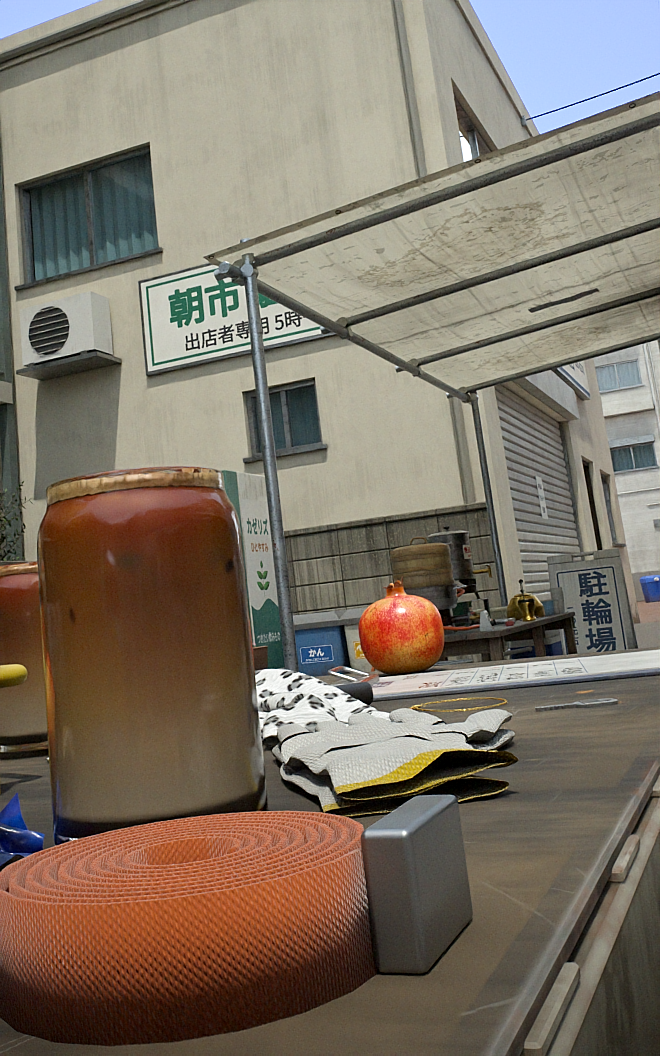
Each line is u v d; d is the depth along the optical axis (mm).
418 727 496
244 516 8076
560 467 11858
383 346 5693
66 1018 205
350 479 8736
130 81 10294
